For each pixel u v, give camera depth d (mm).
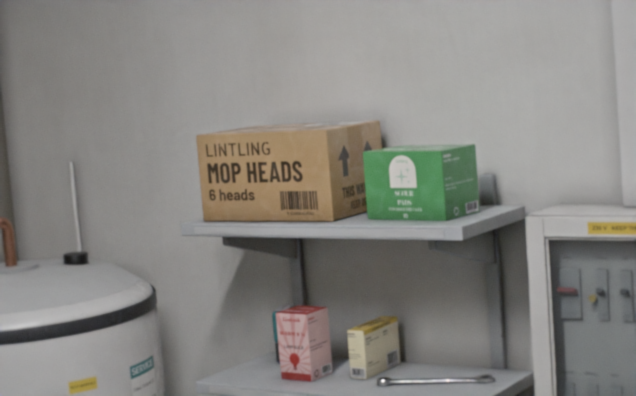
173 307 2625
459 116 2220
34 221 2810
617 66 2006
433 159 2033
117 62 2620
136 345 2339
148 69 2578
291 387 2209
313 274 2428
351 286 2386
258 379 2281
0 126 2811
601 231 1967
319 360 2252
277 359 2379
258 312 2510
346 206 2168
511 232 2196
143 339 2362
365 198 2221
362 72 2313
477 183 2105
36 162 2783
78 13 2661
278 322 2256
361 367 2223
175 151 2568
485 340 2250
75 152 2716
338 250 2391
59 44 2701
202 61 2503
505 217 2096
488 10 2164
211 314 2574
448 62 2218
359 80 2318
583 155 2107
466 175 2079
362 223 2089
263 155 2185
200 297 2583
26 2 2738
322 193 2135
